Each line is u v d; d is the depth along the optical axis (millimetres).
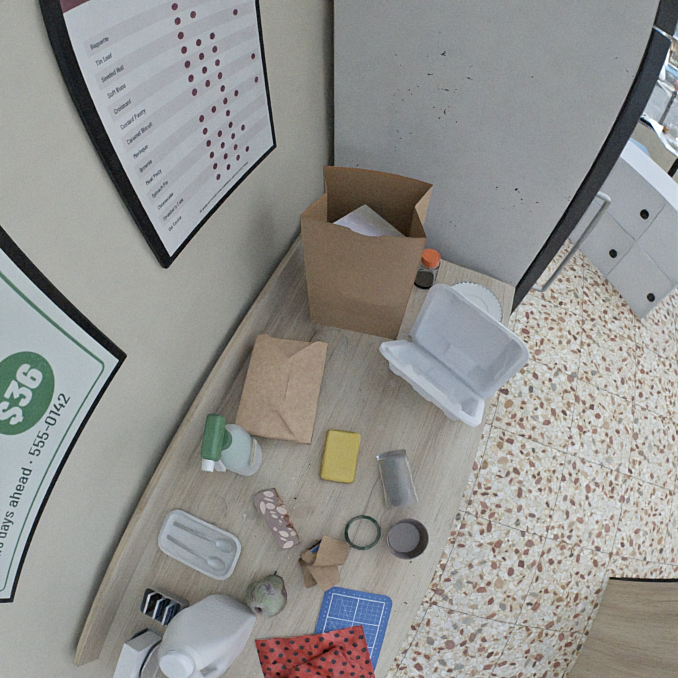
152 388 565
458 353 778
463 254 971
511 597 1275
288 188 760
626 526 1372
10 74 149
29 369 300
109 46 221
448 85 580
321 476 670
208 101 396
